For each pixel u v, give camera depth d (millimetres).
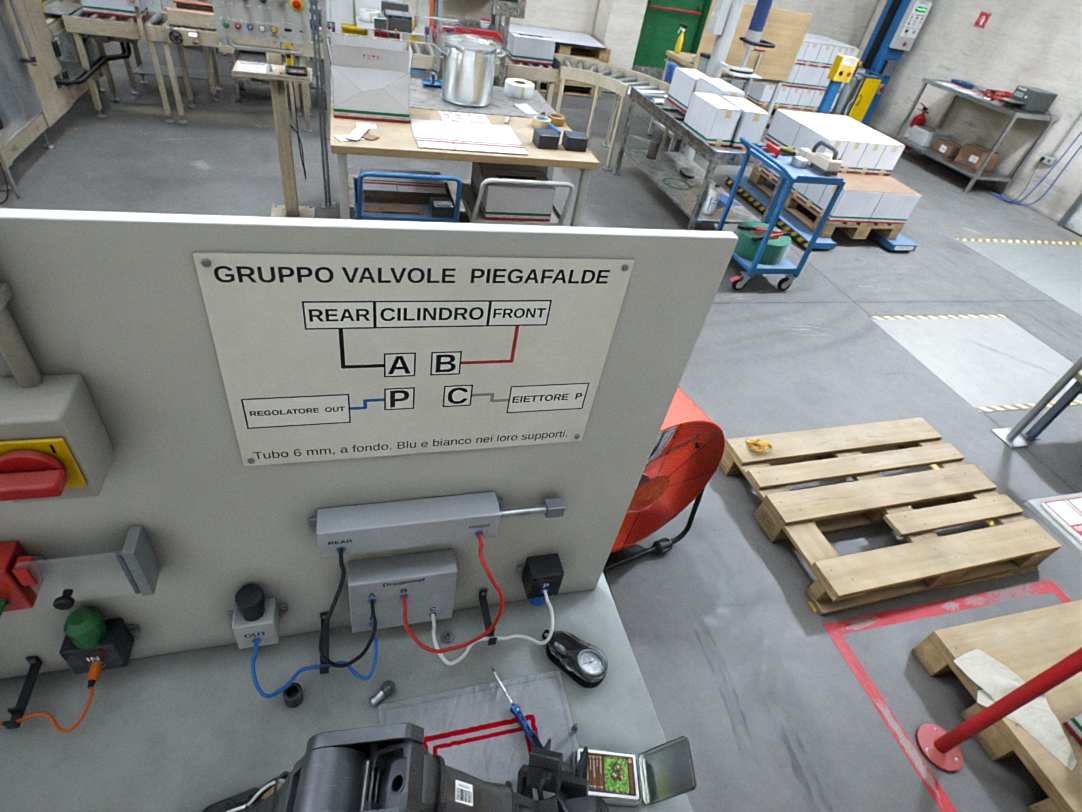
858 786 1784
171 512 772
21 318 559
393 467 817
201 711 928
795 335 3791
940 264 5086
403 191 3332
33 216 507
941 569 2295
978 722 1757
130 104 5127
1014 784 1856
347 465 793
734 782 1742
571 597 1176
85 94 5149
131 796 835
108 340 594
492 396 770
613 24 7503
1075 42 6308
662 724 1837
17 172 3907
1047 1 6539
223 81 5979
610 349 769
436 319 670
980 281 4929
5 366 586
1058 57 6464
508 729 973
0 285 528
